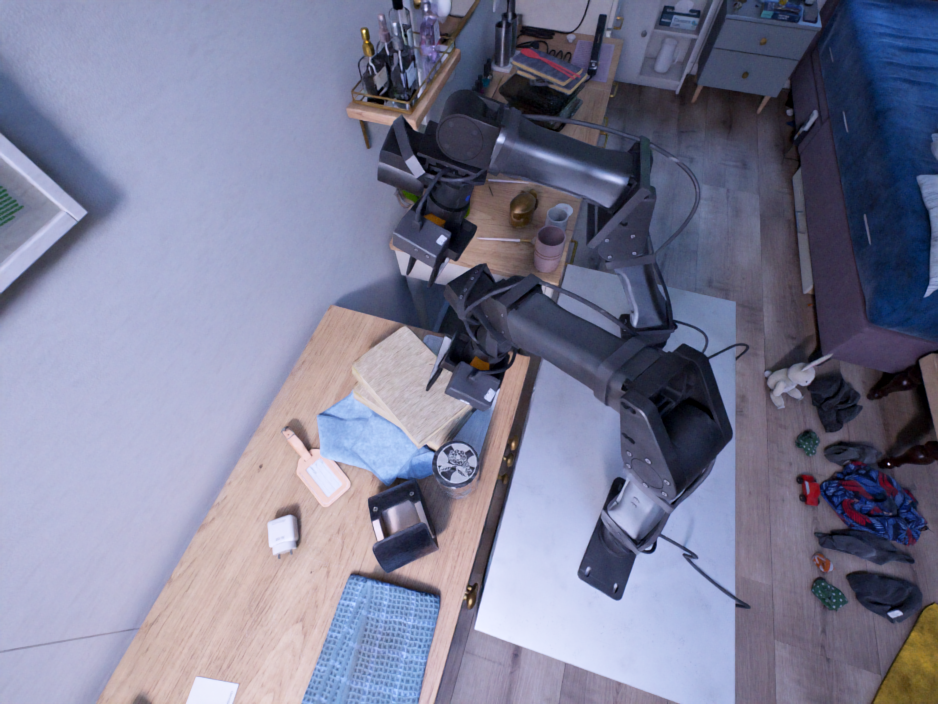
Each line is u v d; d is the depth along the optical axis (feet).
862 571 4.616
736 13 7.470
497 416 2.530
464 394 1.836
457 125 1.494
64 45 1.213
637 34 8.378
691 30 8.288
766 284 6.576
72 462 1.545
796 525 4.847
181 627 2.004
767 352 5.974
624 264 1.951
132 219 1.527
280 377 2.675
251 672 1.920
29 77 1.159
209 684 1.895
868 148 5.627
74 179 1.322
